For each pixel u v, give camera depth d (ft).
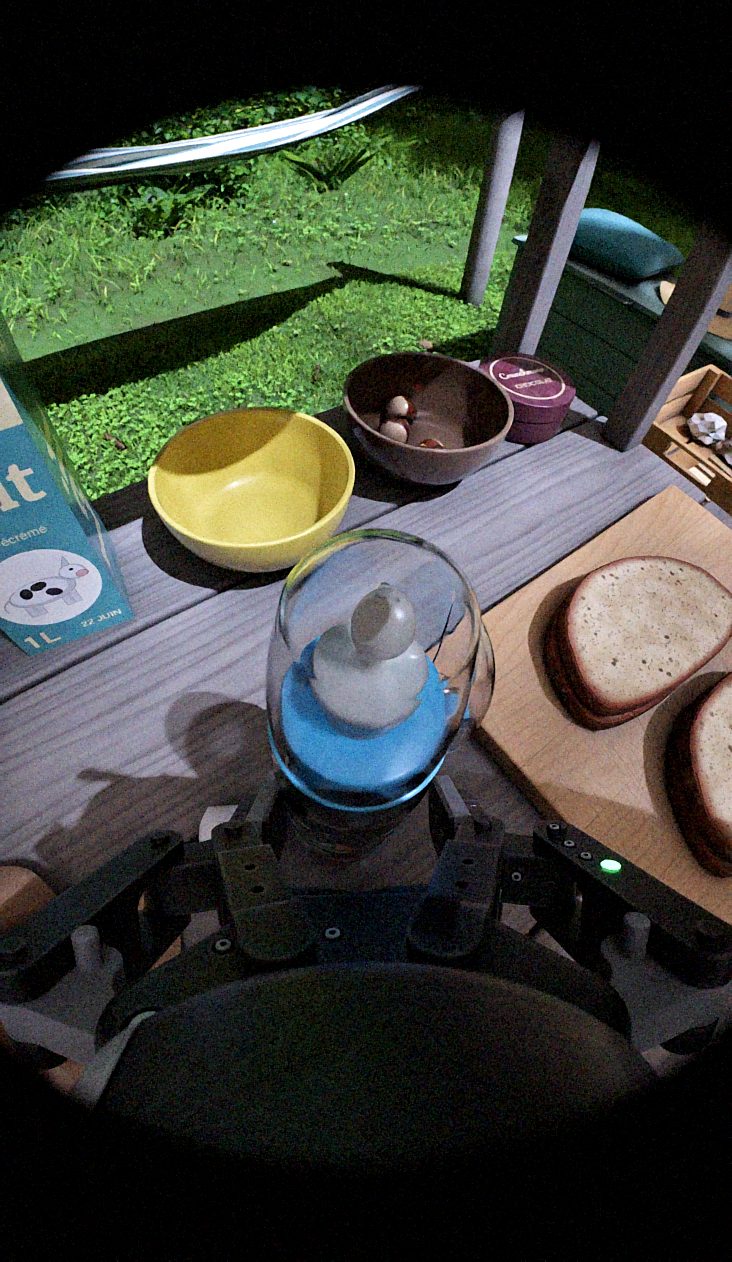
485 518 1.248
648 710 0.913
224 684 0.963
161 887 0.374
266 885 0.296
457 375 1.304
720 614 0.940
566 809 0.807
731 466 2.894
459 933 0.232
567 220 1.218
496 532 1.224
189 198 8.411
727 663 0.981
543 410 1.316
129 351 6.043
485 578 1.144
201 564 1.117
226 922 0.330
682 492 1.268
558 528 1.247
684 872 0.755
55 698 0.924
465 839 0.384
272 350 6.173
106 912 0.295
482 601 1.108
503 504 1.280
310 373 5.911
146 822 0.817
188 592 1.074
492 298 7.433
